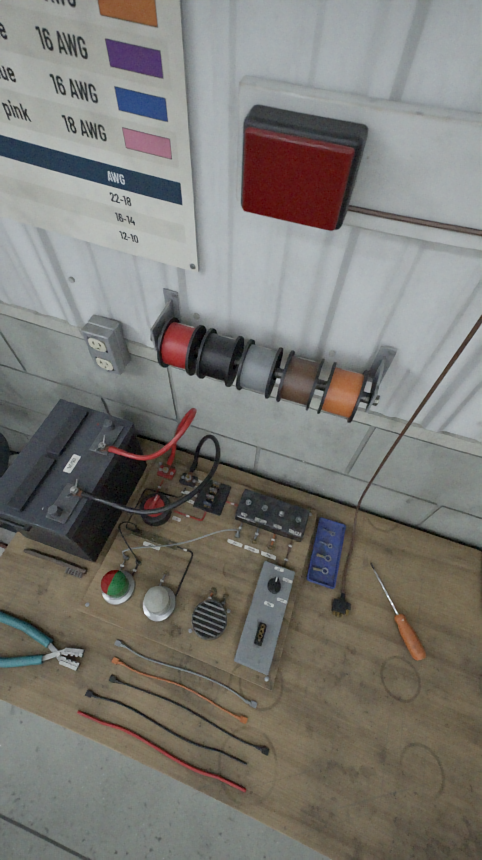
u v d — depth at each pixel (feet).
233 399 2.720
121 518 3.208
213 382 2.642
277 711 2.602
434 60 1.176
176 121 1.477
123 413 3.442
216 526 3.138
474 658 2.783
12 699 2.617
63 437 2.776
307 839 2.329
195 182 1.655
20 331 2.952
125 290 2.274
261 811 2.378
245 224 1.720
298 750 2.512
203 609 2.769
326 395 1.918
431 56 1.172
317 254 1.716
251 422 2.873
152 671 2.694
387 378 2.137
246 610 2.840
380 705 2.634
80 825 4.581
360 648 2.788
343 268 1.712
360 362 2.098
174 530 3.116
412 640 2.736
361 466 2.852
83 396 3.435
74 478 2.657
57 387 3.463
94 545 2.916
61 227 2.037
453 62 1.168
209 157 1.563
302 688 2.665
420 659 2.695
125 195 1.773
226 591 2.900
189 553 3.030
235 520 3.166
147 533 3.094
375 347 1.994
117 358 2.571
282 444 2.970
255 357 1.967
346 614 2.860
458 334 1.801
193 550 3.041
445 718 2.614
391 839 2.341
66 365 3.117
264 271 1.866
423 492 2.854
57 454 2.714
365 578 3.017
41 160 1.789
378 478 2.903
